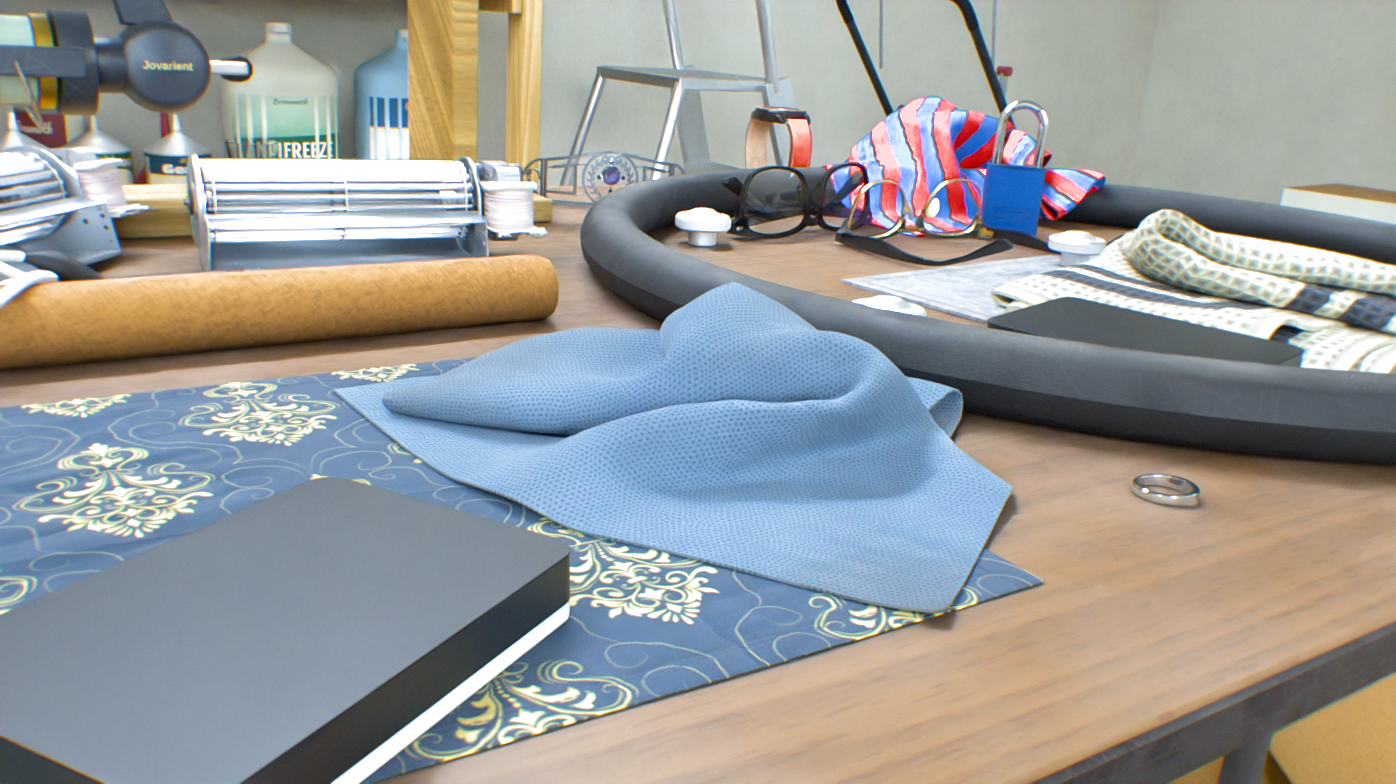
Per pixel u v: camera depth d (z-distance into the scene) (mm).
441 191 664
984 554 332
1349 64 3206
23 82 624
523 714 241
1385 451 419
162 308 446
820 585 303
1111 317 551
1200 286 606
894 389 381
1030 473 399
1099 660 280
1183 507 379
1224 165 3539
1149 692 268
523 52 2072
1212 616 306
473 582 257
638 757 231
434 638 233
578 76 2617
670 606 290
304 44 2274
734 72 2845
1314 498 395
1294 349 511
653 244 574
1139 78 3698
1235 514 376
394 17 2355
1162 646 289
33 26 634
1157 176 3730
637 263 562
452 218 639
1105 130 3678
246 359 463
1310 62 3292
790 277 686
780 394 382
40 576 282
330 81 2010
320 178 619
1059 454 420
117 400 406
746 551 320
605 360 415
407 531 279
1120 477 402
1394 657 317
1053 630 293
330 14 2285
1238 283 592
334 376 447
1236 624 303
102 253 589
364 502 293
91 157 610
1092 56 3546
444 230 660
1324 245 868
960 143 982
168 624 231
